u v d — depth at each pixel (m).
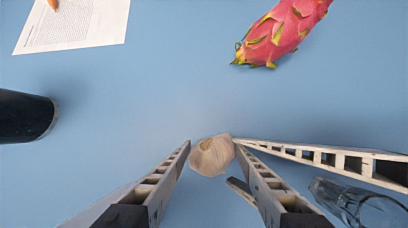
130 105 0.203
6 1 0.307
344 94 0.178
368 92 0.176
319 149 0.075
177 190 0.164
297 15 0.121
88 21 0.263
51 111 0.201
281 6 0.130
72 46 0.248
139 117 0.196
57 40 0.256
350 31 0.203
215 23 0.232
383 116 0.166
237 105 0.187
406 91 0.172
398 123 0.162
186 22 0.239
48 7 0.286
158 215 0.062
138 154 0.181
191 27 0.235
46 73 0.236
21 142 0.186
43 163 0.190
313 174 0.156
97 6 0.273
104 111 0.204
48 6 0.287
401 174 0.057
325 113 0.173
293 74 0.193
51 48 0.251
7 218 0.174
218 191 0.160
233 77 0.200
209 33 0.227
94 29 0.255
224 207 0.155
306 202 0.053
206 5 0.246
